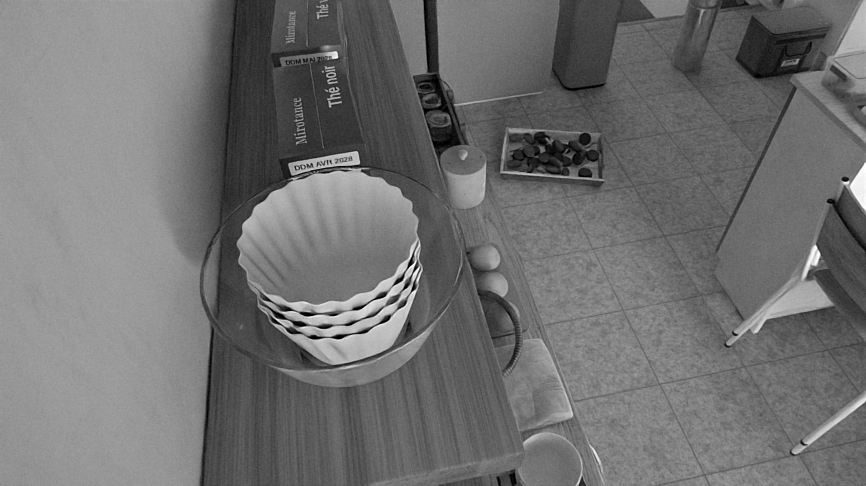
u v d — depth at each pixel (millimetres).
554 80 3472
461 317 446
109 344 286
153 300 349
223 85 642
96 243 291
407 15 2747
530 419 1129
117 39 363
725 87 3362
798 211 1930
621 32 3802
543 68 3201
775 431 2027
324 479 369
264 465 377
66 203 268
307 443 385
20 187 235
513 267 1397
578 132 3059
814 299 2204
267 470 375
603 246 2609
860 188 1745
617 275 2498
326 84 533
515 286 1360
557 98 3352
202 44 579
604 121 3197
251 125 616
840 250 1610
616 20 3114
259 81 670
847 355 2208
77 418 247
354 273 421
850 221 1565
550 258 2574
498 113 3280
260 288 346
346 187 407
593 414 2092
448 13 2863
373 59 692
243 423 396
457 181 1461
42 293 238
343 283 415
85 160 294
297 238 415
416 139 590
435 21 2926
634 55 3617
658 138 3085
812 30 3220
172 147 433
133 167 353
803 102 1828
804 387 2130
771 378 2158
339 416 397
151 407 321
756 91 3325
